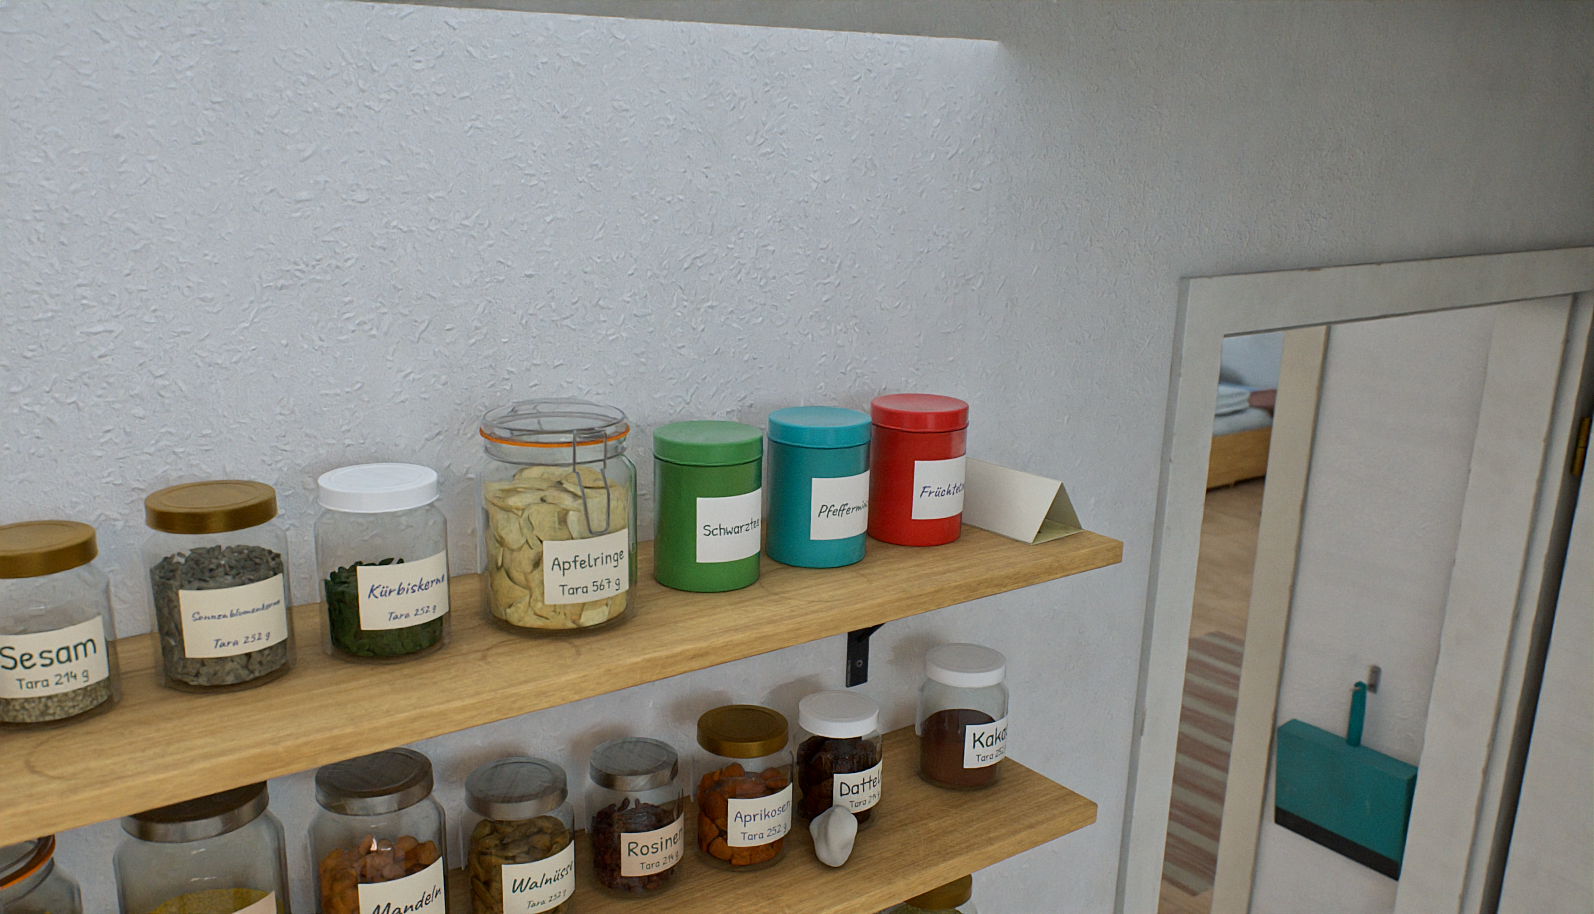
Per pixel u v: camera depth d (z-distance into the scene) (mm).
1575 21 1730
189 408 857
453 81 905
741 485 952
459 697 786
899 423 1055
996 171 1210
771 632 906
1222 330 1434
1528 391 1997
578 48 951
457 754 1031
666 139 1009
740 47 1027
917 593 978
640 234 1015
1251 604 2526
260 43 830
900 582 996
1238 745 2597
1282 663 2500
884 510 1081
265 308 869
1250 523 7502
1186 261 1394
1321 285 1519
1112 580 1449
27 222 780
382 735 756
